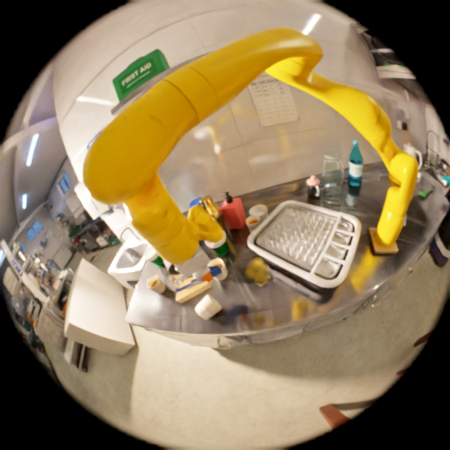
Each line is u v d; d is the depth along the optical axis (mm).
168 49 351
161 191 175
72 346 599
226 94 115
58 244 3826
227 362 797
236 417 321
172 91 90
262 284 444
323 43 237
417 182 347
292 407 292
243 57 87
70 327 491
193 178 815
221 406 440
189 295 473
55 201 3070
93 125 551
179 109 102
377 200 476
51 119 608
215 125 642
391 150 176
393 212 236
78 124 510
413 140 368
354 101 130
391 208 241
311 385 408
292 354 699
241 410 383
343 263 310
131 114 83
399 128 384
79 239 3289
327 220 487
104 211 803
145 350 968
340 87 134
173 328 395
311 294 351
